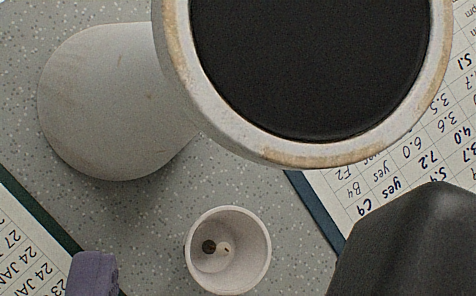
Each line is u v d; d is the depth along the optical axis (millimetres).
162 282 627
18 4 608
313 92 320
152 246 626
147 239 626
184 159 635
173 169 632
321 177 659
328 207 659
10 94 604
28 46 608
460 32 695
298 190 655
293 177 654
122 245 621
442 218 88
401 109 329
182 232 633
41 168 608
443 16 335
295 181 654
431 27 335
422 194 90
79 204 614
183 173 634
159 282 627
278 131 316
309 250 659
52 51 613
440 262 87
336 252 662
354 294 94
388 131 327
